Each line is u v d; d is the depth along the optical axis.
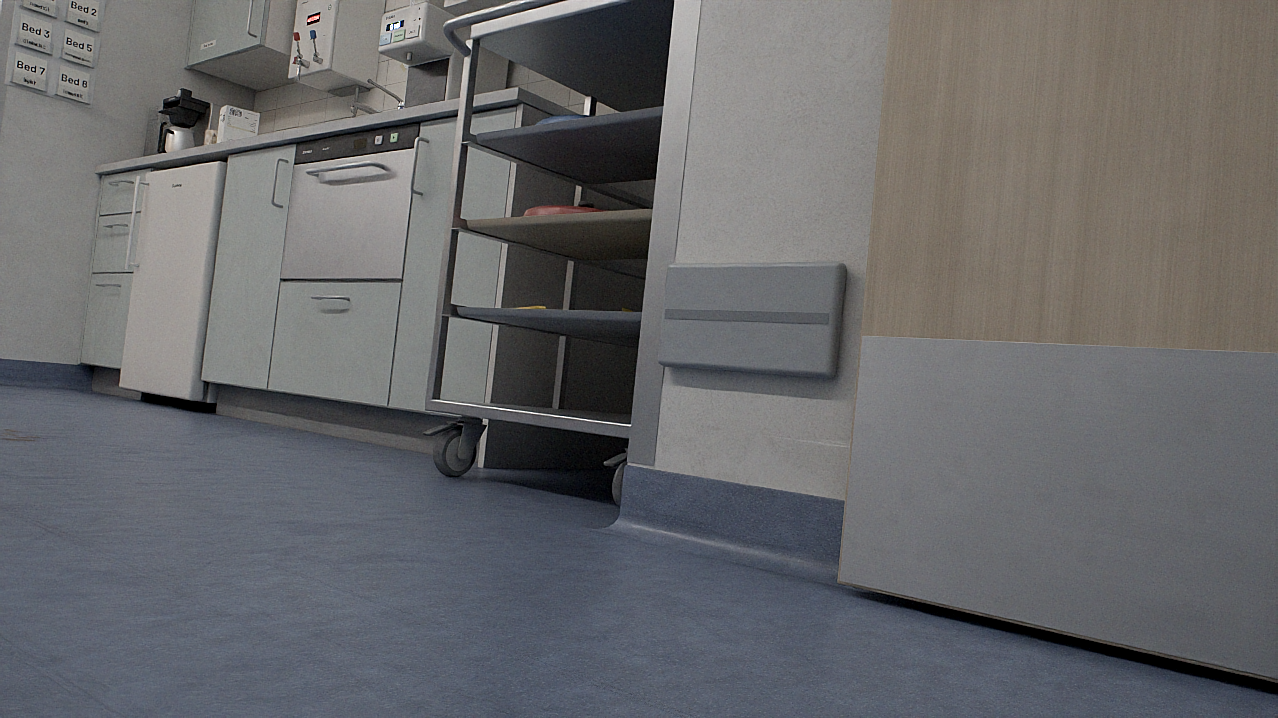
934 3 1.060
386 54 2.961
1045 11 0.982
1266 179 0.844
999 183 0.994
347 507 1.340
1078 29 0.959
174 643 0.640
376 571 0.934
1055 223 0.954
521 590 0.916
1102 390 0.910
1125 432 0.894
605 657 0.713
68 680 0.550
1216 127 0.872
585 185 2.187
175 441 2.040
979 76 1.019
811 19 1.251
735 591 1.020
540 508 1.548
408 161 2.452
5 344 3.496
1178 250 0.882
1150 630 0.865
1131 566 0.880
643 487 1.347
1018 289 0.971
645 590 0.977
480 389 2.194
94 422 2.307
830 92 1.222
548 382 2.314
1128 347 0.900
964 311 1.004
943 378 1.010
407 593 0.854
